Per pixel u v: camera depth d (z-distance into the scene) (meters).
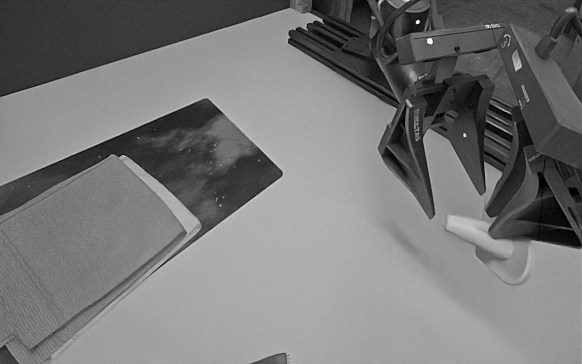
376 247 0.450
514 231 0.298
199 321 0.352
